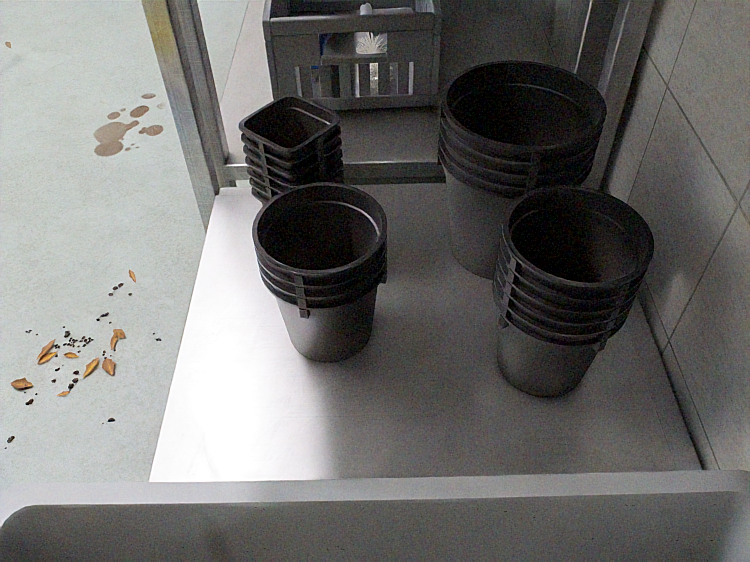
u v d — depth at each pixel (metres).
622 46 0.757
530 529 0.517
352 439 0.651
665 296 0.735
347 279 0.599
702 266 0.649
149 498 0.486
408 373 0.703
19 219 1.186
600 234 0.623
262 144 0.705
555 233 0.642
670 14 0.705
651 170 0.765
